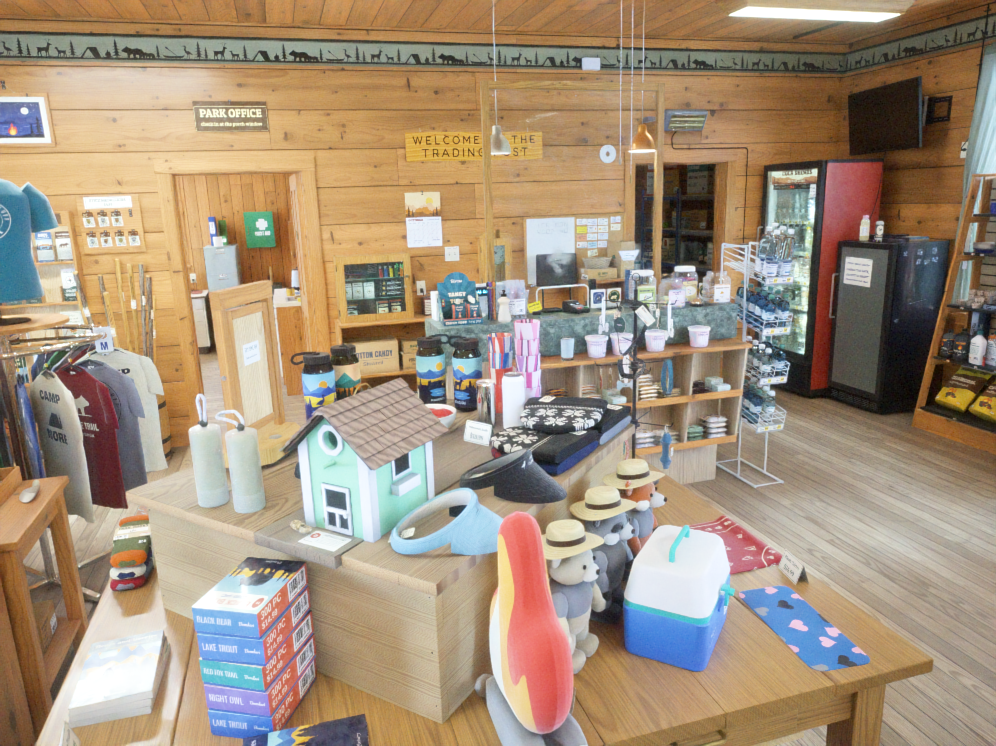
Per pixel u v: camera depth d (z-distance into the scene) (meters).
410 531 1.345
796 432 5.362
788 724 1.445
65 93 4.812
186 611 1.661
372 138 5.435
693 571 1.404
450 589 1.277
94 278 5.105
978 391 5.119
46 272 4.999
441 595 1.253
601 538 1.427
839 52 6.409
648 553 1.480
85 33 4.769
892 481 4.418
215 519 1.467
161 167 5.056
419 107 5.483
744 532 1.955
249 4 4.582
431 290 5.823
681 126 5.981
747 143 6.346
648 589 1.426
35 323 3.171
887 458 4.792
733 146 6.314
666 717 1.297
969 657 2.759
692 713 1.305
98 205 4.996
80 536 4.050
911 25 5.747
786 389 6.516
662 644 1.433
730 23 5.561
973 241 5.353
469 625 1.347
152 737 1.291
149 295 4.931
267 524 1.436
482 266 5.799
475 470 1.628
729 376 4.313
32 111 4.770
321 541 1.351
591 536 1.442
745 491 4.346
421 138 5.516
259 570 1.347
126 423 3.261
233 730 1.278
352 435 1.304
